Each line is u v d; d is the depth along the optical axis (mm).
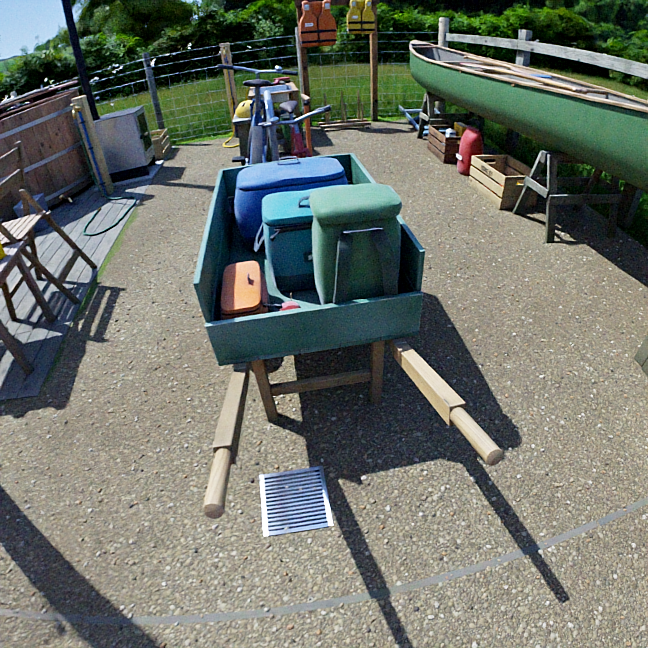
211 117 4596
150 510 1074
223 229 1343
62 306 1920
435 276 1914
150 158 3470
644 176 1400
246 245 1484
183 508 1082
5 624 757
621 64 1877
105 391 1447
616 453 1108
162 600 872
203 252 974
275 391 1235
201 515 1066
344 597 882
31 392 1443
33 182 2869
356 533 1014
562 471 1091
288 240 1106
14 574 876
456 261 2011
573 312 1658
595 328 1568
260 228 1222
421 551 961
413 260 976
